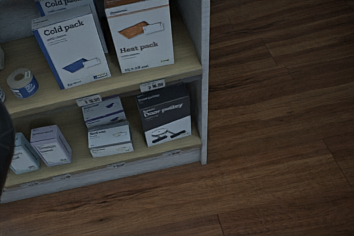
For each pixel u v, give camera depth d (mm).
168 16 729
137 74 845
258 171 1169
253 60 1461
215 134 1286
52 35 730
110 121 1187
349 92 1279
